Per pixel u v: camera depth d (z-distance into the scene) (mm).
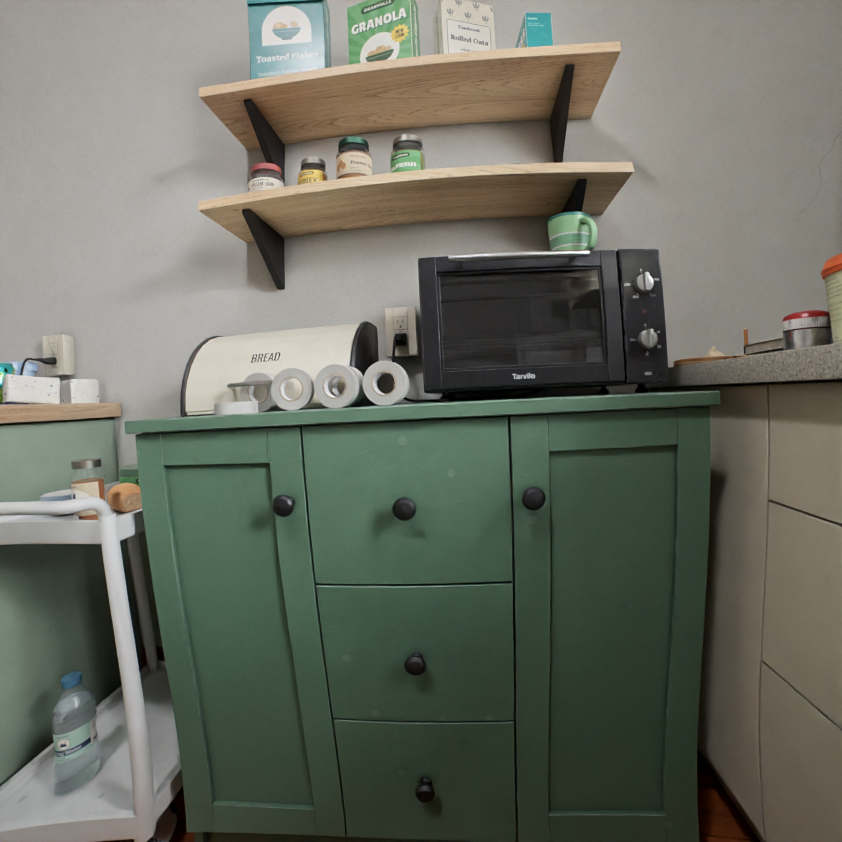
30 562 873
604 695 669
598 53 799
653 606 657
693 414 630
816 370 461
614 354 720
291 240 1091
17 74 1119
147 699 1007
